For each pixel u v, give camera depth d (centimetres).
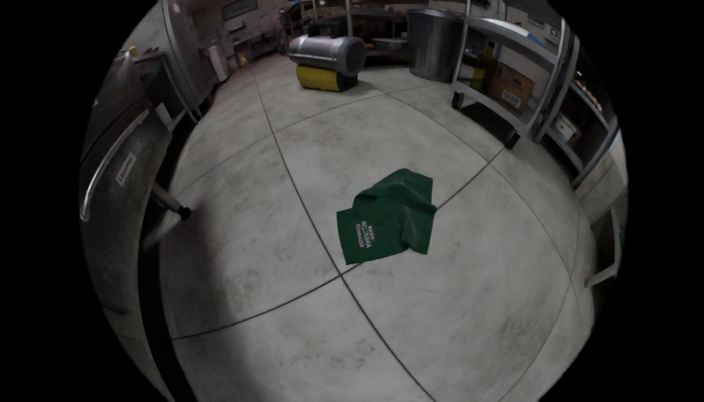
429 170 47.8
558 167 46.5
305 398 16.1
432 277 31.3
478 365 16.3
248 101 98.7
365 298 30.3
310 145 57.6
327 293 31.2
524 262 28.0
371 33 110.1
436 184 44.7
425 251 34.3
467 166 48.1
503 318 21.6
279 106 81.9
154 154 19.2
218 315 26.4
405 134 58.1
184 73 61.6
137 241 12.0
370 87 86.8
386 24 214.9
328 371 21.0
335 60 63.4
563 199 35.3
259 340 24.3
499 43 42.9
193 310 25.5
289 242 38.1
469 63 190.0
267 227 40.6
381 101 74.6
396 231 37.7
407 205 40.8
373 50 101.6
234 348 21.8
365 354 23.3
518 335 16.9
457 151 52.3
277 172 51.4
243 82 154.2
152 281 26.7
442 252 34.1
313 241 38.0
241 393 13.2
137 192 12.5
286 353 23.1
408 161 50.2
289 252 36.6
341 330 26.6
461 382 14.7
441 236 36.3
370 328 26.6
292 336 25.6
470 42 157.6
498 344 17.9
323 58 64.7
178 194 51.4
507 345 16.6
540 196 38.4
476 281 28.9
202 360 16.3
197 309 26.0
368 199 43.0
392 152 52.8
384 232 37.8
